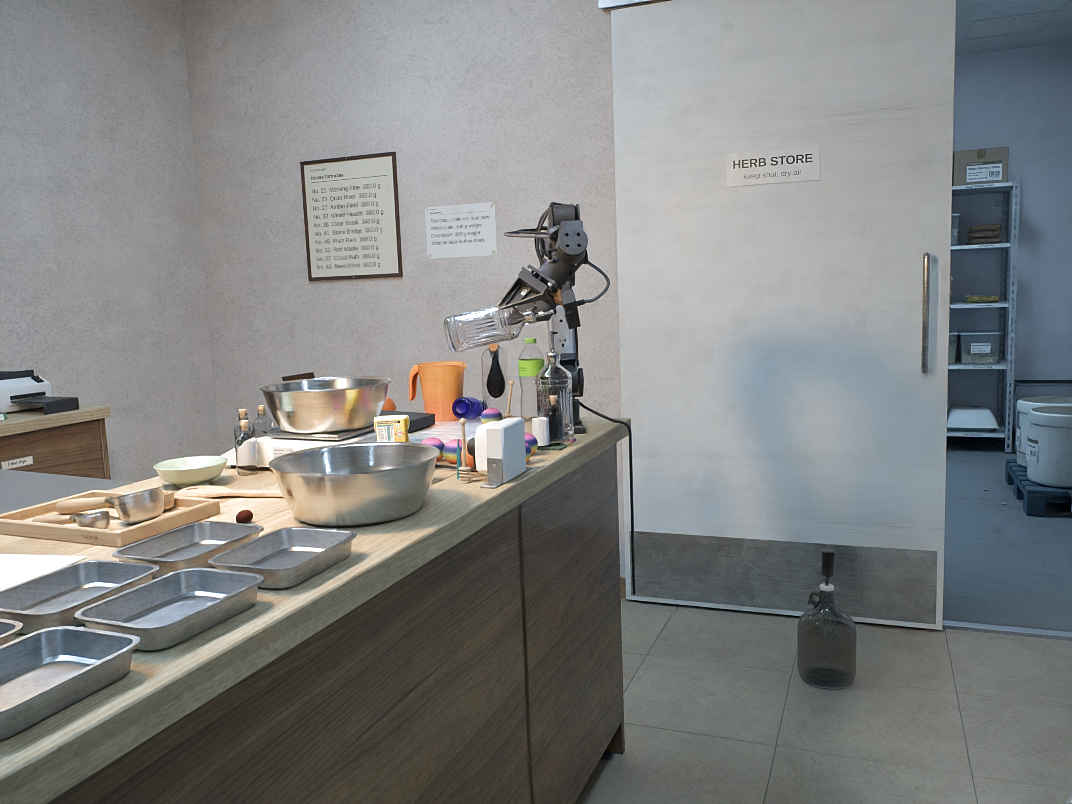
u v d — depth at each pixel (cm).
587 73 312.8
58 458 269.5
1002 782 203.5
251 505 138.2
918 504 286.5
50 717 69.1
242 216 376.0
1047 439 423.1
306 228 363.5
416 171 342.8
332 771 102.8
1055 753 214.8
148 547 109.7
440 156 338.1
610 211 316.4
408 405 358.1
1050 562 355.1
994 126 592.3
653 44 298.1
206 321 389.1
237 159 373.0
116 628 81.8
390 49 339.9
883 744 222.1
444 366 216.4
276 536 111.4
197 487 144.6
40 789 63.4
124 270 346.5
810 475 297.9
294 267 369.7
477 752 140.4
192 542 116.3
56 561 111.0
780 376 297.2
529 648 161.1
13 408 274.1
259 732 90.5
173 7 369.0
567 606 180.7
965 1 476.4
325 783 101.5
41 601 95.7
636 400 317.0
